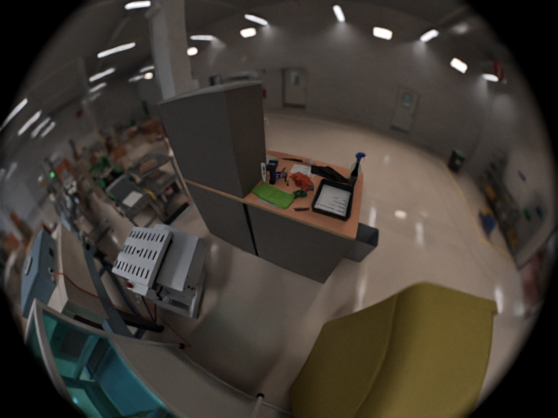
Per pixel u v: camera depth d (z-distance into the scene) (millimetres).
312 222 991
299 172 1363
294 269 1582
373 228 1586
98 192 2026
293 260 1449
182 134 968
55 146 4039
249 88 769
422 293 330
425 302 303
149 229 1091
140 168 1890
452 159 3302
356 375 344
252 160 1088
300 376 868
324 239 1041
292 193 1182
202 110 758
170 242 1172
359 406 190
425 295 318
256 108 906
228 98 674
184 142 1018
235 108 748
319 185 1162
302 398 531
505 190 1399
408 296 373
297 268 1534
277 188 1225
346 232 927
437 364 145
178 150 1119
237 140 870
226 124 764
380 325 439
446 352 158
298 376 908
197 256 1288
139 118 6925
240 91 721
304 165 1448
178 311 1143
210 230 1941
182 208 2411
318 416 277
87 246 973
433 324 242
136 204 1533
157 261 912
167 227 1236
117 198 1688
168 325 1215
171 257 1107
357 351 467
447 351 158
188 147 1036
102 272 1263
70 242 675
